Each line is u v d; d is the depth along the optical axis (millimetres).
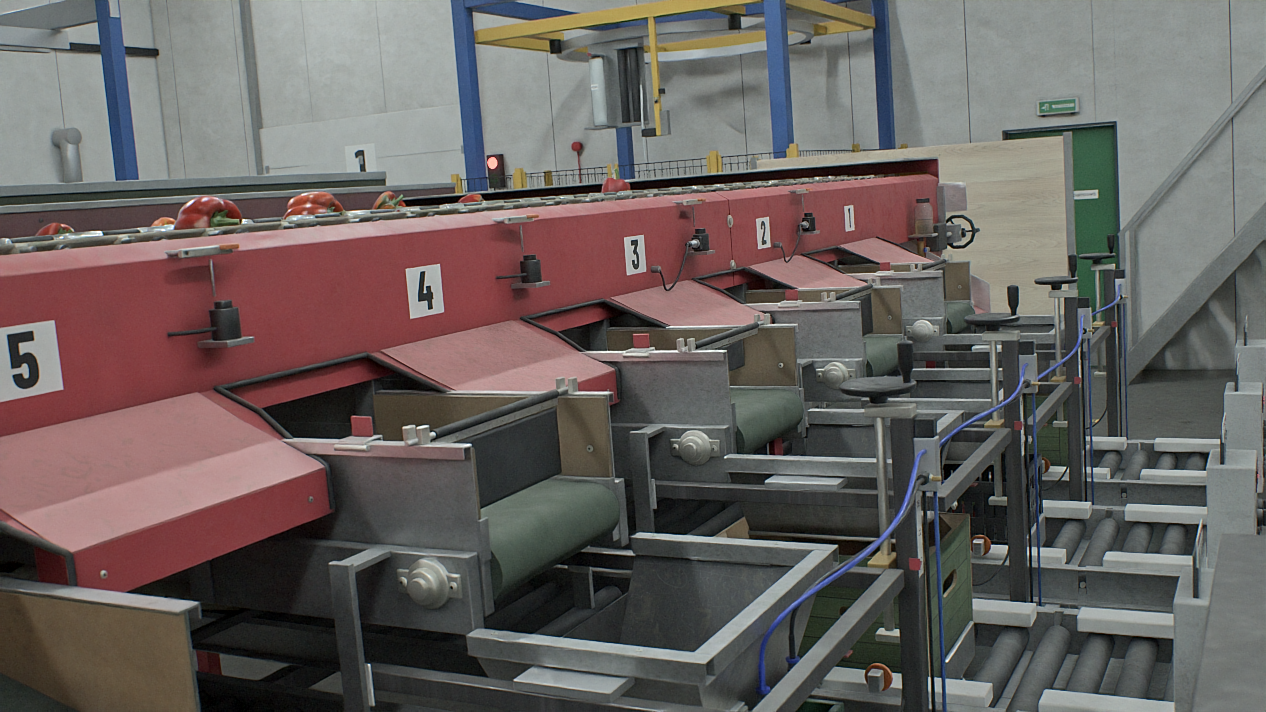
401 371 1884
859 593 2082
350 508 1551
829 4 9855
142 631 1125
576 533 1637
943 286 3714
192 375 1615
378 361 1901
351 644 1445
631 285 2694
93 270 1481
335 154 14172
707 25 9416
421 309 2043
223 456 1481
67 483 1324
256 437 1553
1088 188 10733
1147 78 10288
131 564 1270
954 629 2188
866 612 1531
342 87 14090
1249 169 10037
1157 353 10567
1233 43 9955
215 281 1651
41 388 1416
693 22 9406
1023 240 6726
